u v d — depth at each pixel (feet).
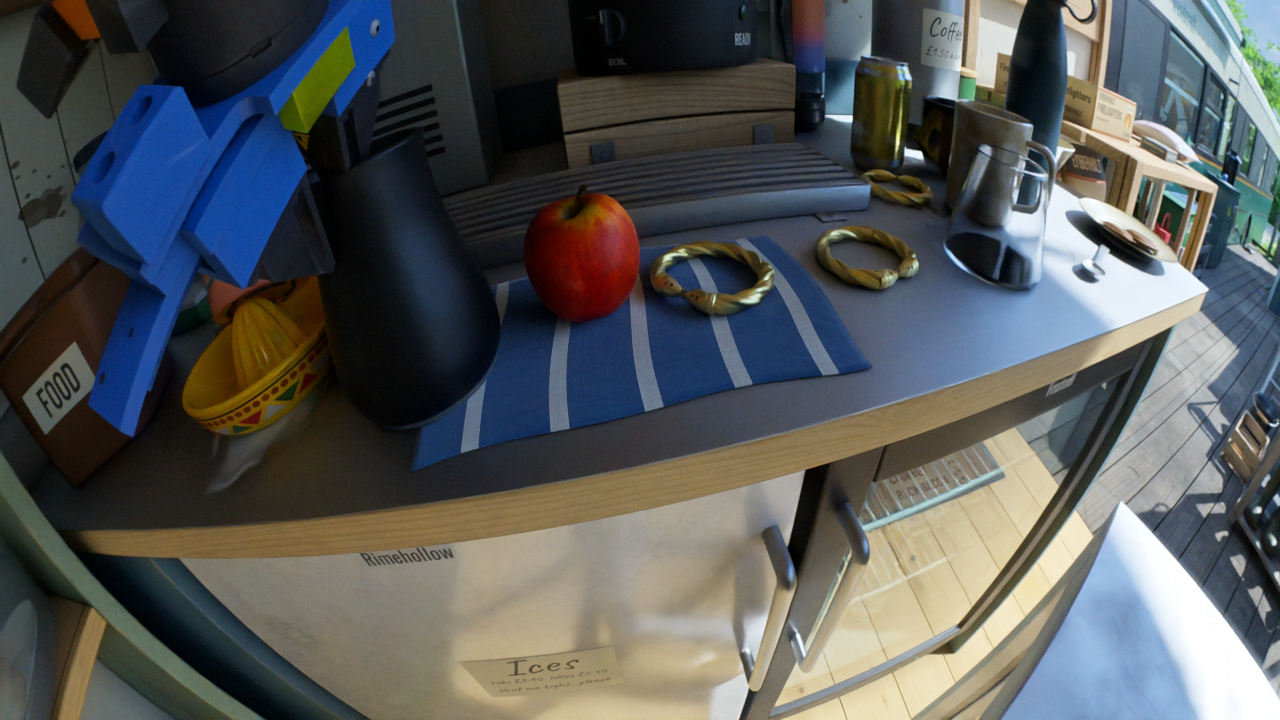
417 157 0.577
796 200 1.152
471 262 0.711
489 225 1.138
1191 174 1.286
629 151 1.464
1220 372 3.956
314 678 1.186
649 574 1.007
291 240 0.395
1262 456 2.119
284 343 0.783
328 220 0.507
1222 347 4.394
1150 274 0.902
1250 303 5.373
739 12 1.233
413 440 0.678
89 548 0.514
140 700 0.829
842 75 2.136
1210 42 3.737
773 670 1.658
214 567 0.779
